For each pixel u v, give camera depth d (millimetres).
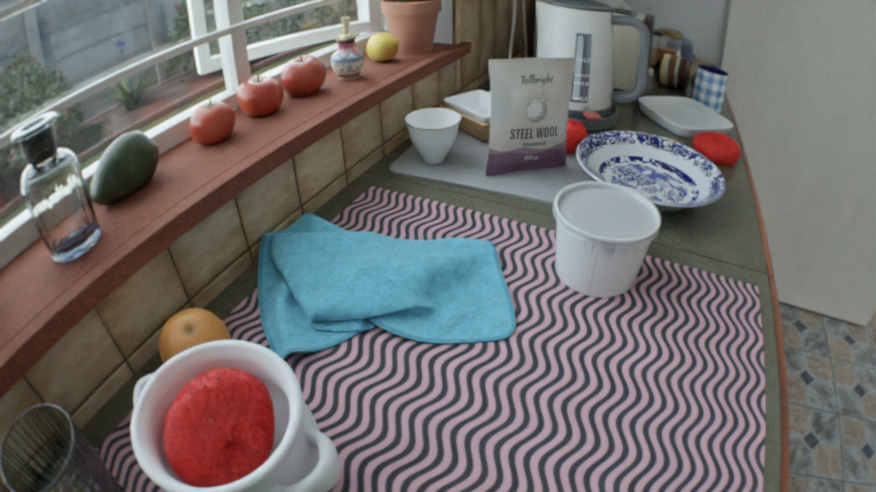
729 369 391
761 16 1207
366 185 672
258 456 288
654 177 679
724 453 319
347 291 452
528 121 629
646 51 754
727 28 1294
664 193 641
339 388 390
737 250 544
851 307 1532
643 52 756
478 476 324
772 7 1169
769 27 1213
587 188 514
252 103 552
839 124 1239
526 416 367
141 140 416
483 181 670
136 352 388
